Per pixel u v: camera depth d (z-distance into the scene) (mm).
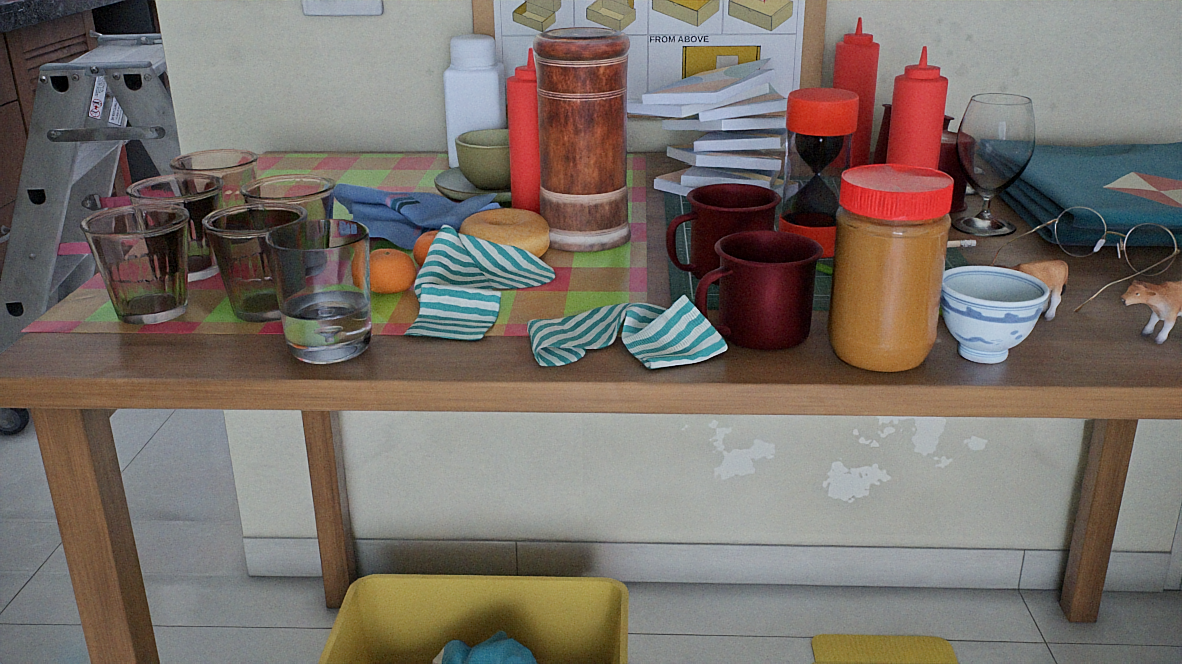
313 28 1512
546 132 1111
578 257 1125
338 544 1741
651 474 1771
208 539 1981
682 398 856
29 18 2755
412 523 1828
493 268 1079
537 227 1100
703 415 1724
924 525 1787
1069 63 1488
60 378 874
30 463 2242
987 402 846
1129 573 1797
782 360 889
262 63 1534
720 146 1280
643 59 1498
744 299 892
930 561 1805
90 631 1007
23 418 2340
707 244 1024
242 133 1575
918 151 1165
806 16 1467
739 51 1488
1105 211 1111
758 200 1066
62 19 2957
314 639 1721
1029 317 845
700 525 1805
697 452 1751
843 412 855
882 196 808
